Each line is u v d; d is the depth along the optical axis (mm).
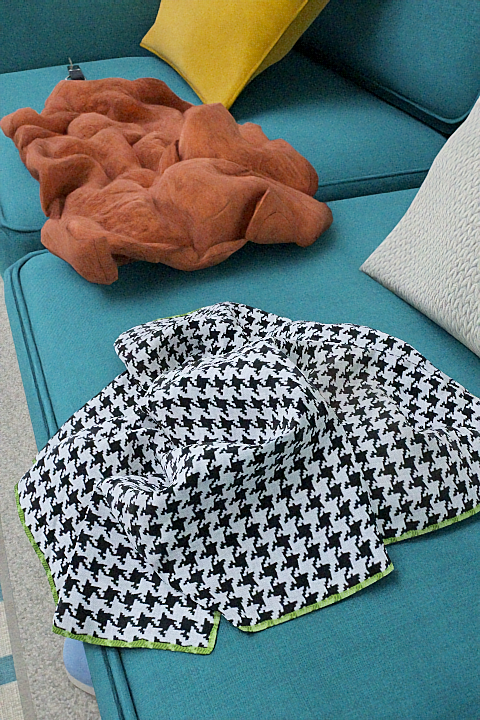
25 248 710
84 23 1144
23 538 907
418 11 854
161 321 541
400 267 575
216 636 351
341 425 397
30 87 1021
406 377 464
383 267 589
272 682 333
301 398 382
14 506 949
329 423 393
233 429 414
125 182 615
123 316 558
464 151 502
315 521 379
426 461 400
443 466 401
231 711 324
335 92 1002
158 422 430
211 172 598
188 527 371
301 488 386
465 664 340
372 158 838
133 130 749
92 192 617
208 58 920
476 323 475
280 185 647
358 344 485
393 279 578
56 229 579
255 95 987
